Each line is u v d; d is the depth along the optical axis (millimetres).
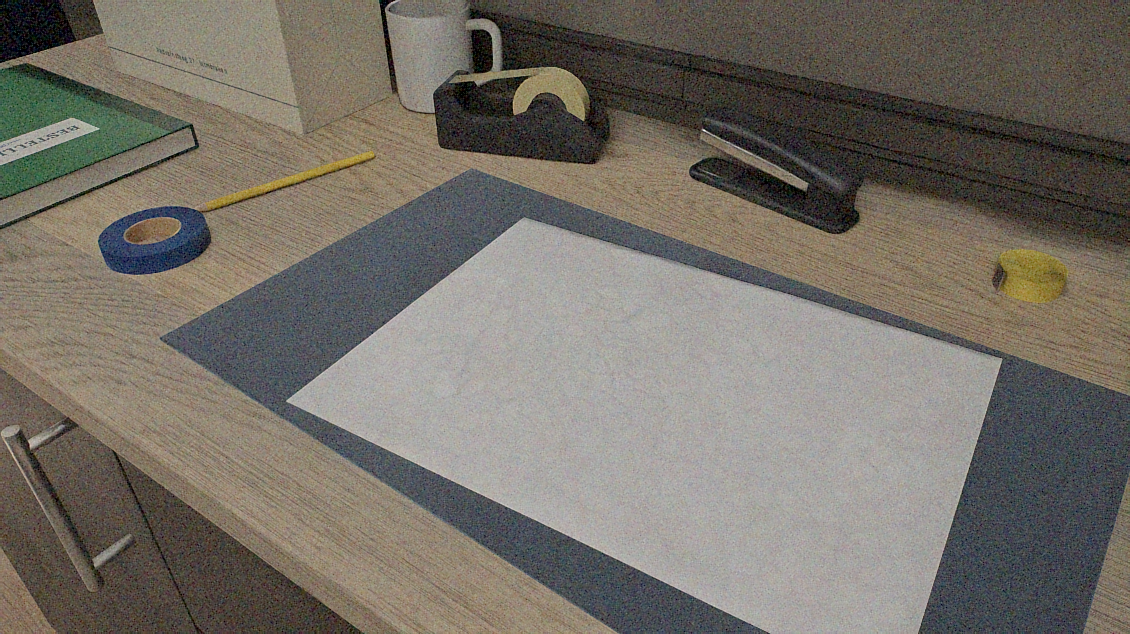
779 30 710
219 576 581
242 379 509
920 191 694
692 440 460
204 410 492
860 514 417
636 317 553
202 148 786
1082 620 368
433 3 849
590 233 642
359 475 448
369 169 744
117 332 555
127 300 585
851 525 412
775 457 449
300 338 542
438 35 793
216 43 816
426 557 404
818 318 548
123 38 915
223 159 766
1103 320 548
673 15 761
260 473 451
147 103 878
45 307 580
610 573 392
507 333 542
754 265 608
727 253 622
